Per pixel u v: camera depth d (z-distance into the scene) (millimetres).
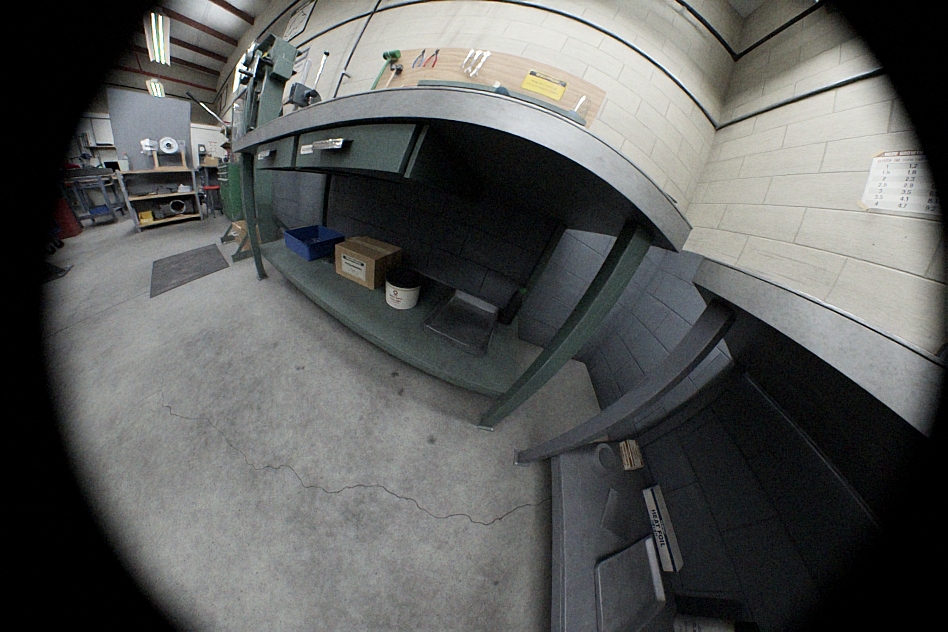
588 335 316
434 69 336
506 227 888
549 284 1020
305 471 148
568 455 387
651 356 695
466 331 713
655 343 699
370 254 602
